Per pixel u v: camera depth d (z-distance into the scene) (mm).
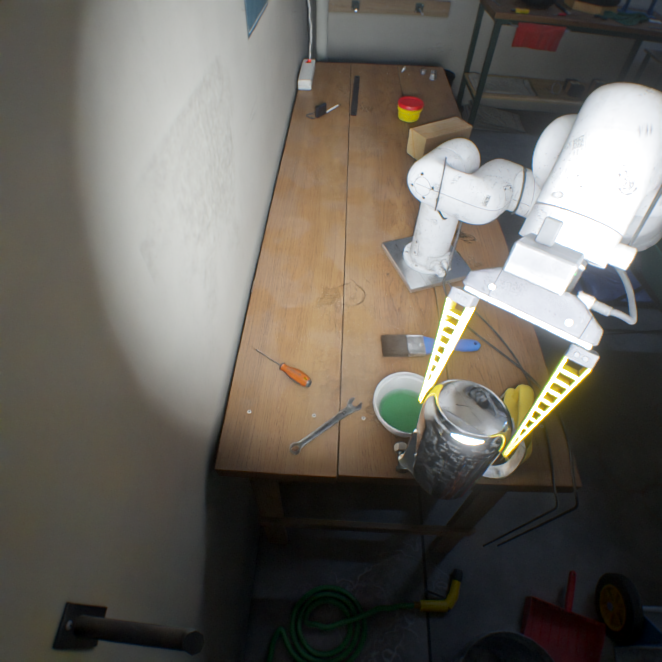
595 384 1763
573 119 370
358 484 1499
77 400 345
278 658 1173
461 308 971
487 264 1065
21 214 268
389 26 2999
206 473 741
